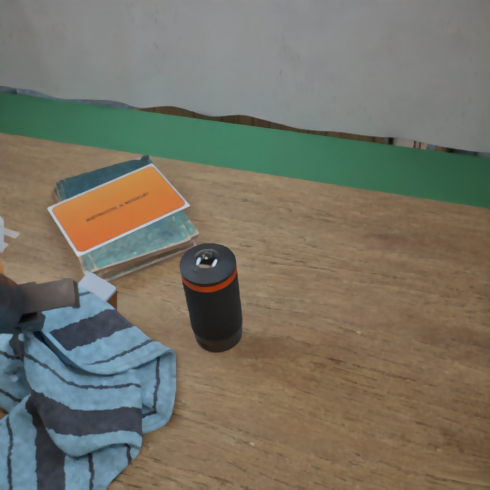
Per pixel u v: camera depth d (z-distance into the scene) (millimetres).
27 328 670
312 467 712
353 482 696
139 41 1162
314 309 871
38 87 1321
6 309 567
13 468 719
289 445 732
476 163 1068
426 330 833
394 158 1093
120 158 1144
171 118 1226
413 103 1079
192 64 1163
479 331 826
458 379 778
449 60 1004
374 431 737
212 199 1048
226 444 738
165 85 1226
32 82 1320
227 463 722
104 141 1187
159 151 1153
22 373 748
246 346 835
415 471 700
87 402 737
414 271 907
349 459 715
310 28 1036
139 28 1145
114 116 1244
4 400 753
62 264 965
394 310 860
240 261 944
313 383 788
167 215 974
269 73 1129
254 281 914
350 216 996
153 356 796
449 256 923
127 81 1229
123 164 1075
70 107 1278
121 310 893
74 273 950
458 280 890
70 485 710
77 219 982
